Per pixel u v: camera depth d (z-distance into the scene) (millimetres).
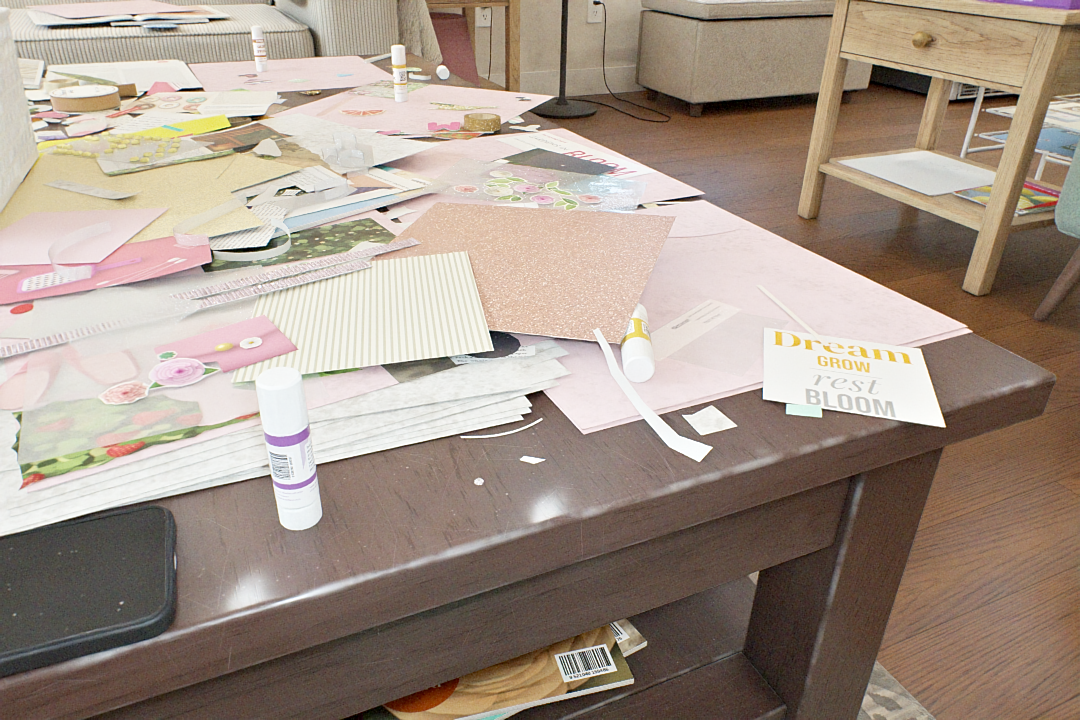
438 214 698
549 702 631
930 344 538
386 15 2021
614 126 3032
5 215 716
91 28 1841
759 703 656
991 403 487
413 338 498
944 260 1893
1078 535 1051
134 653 310
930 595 953
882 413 461
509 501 387
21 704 299
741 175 2486
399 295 556
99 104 1089
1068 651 883
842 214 2174
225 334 510
